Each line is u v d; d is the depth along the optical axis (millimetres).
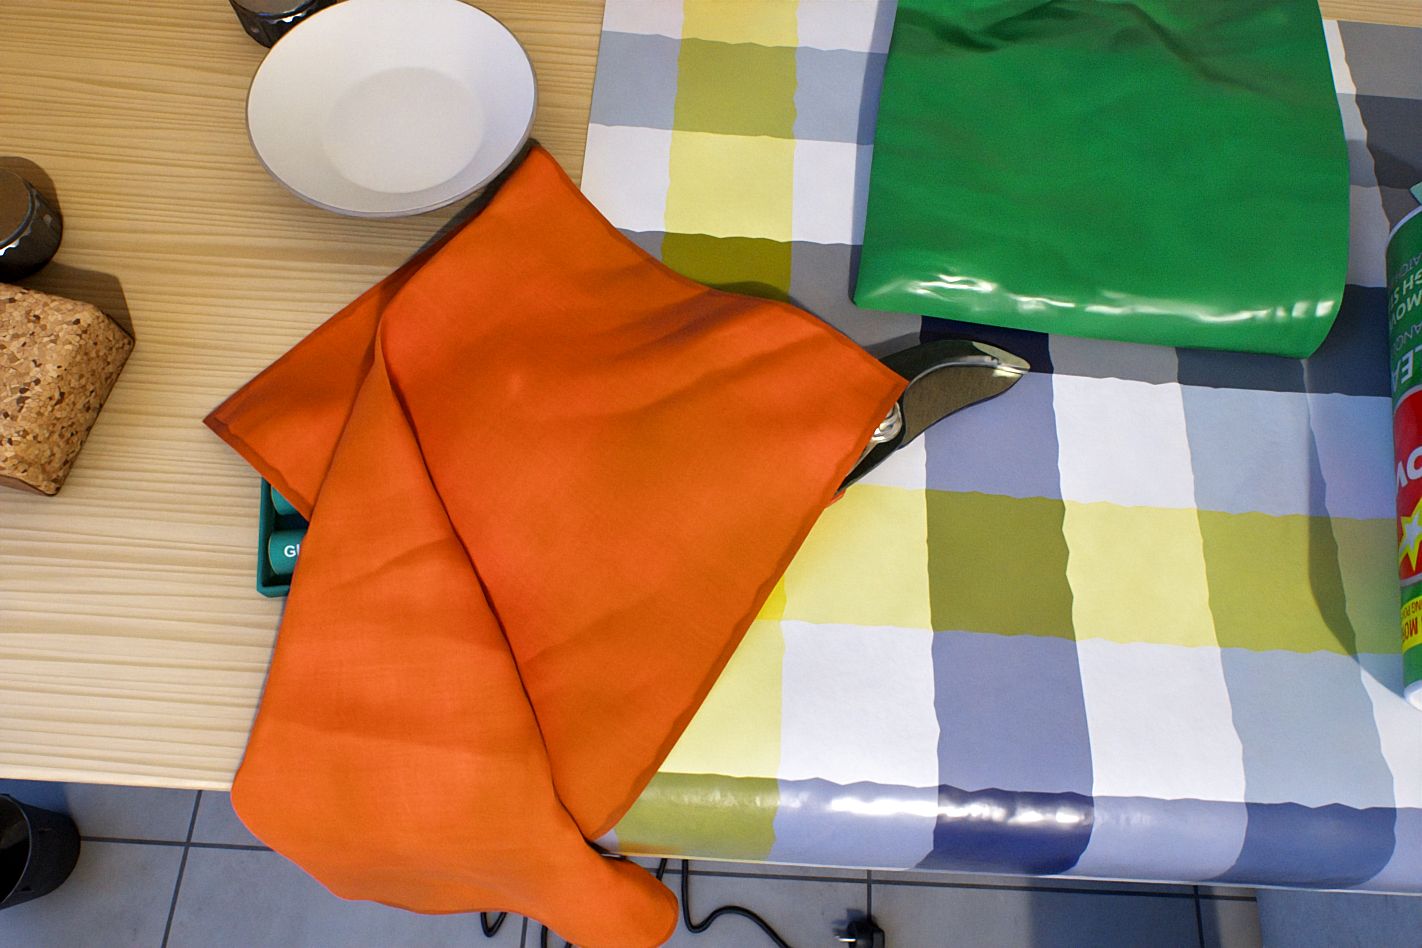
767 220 369
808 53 401
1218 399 351
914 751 294
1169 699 306
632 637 296
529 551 298
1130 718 302
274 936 1048
